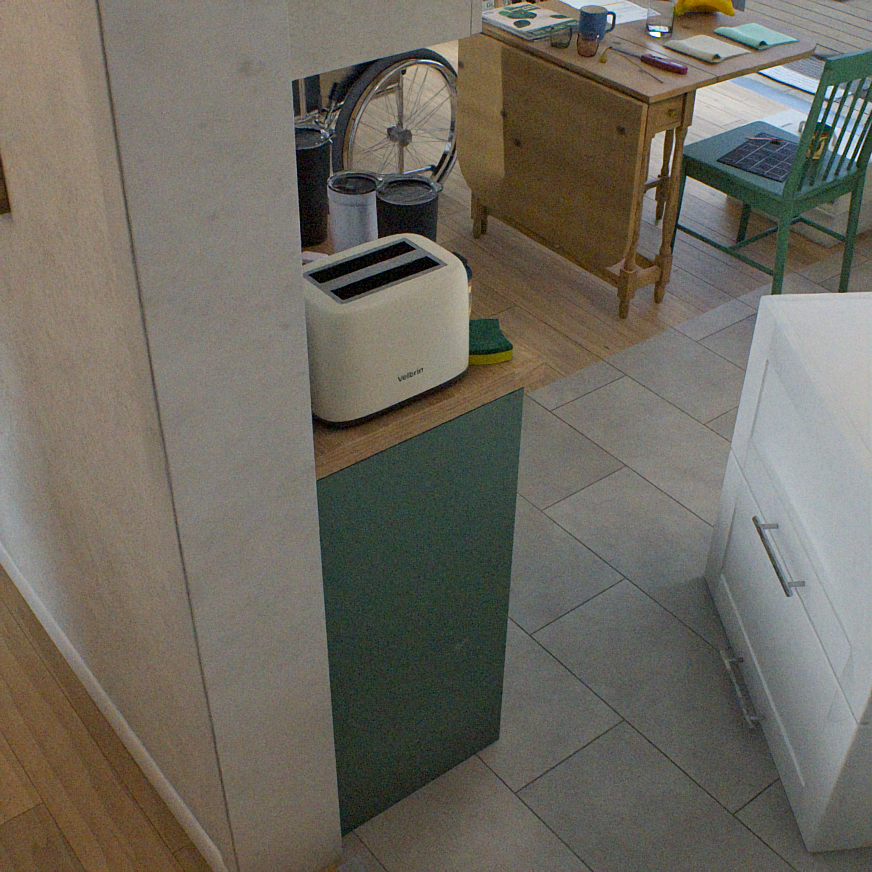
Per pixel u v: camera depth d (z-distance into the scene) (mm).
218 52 1191
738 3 6082
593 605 2693
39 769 2303
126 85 1146
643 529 2900
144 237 1248
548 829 2220
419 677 2085
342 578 1809
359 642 1920
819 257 4018
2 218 1648
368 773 2142
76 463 1816
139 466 1544
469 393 1778
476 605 2083
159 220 1249
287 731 1858
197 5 1150
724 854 2177
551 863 2161
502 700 2469
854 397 2034
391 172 4489
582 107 3349
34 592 2555
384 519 1801
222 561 1573
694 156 3562
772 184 3419
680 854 2177
